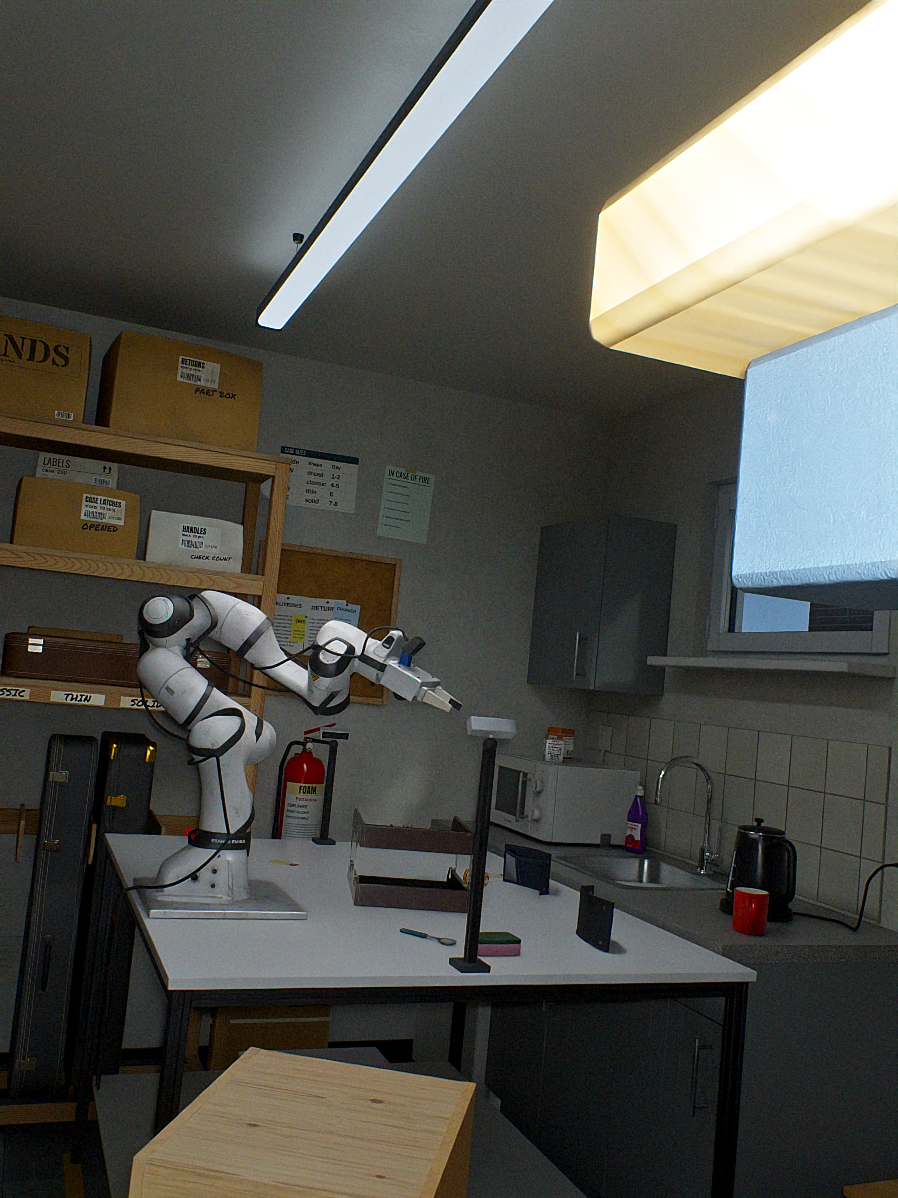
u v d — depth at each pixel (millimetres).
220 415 3369
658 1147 2554
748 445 132
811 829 3035
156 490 3736
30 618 3571
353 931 2185
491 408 4218
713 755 3496
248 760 2354
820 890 2974
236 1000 1800
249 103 2188
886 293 112
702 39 1835
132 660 3254
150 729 3699
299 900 2427
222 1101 1320
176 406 3311
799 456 123
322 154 2375
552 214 2563
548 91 2040
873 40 93
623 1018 2755
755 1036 2382
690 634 3711
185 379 3325
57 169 2578
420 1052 3866
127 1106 2842
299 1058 1491
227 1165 1154
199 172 2521
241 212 2722
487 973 1964
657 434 4066
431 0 1801
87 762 3286
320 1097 1362
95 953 3012
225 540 3398
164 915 2140
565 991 2034
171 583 3239
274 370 3905
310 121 2237
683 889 3000
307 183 2524
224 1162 1160
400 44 1934
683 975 2111
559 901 2708
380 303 3289
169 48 2018
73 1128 3193
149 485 3728
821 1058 2445
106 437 3186
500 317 3311
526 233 2684
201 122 2285
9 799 3527
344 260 2974
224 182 2561
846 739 2961
